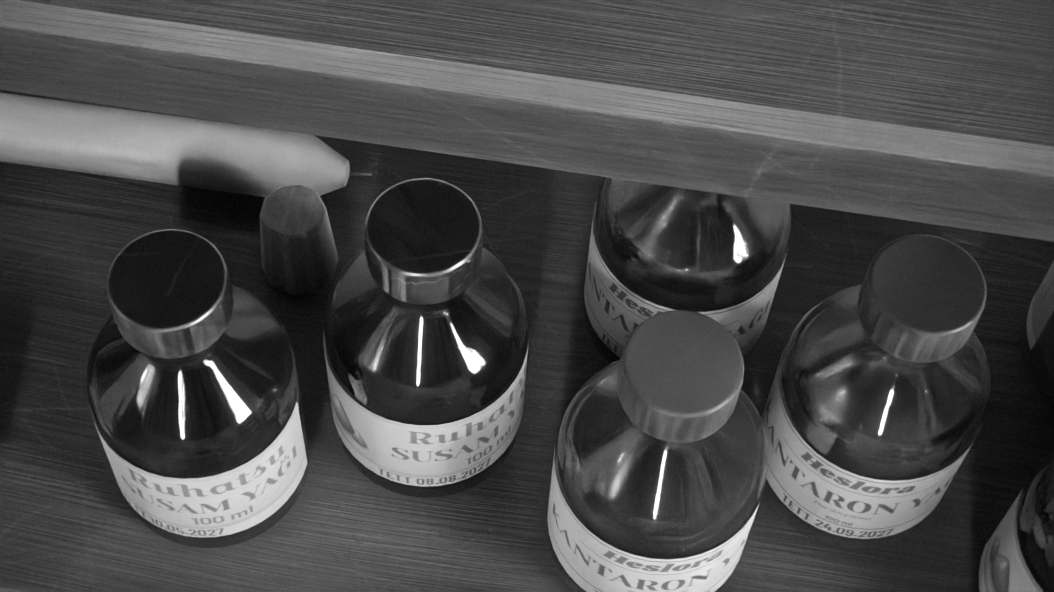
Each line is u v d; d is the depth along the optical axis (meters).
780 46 0.262
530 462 0.512
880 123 0.255
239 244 0.546
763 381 0.527
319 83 0.263
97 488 0.504
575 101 0.258
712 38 0.262
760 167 0.264
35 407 0.516
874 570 0.498
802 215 0.557
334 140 0.567
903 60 0.261
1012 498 0.510
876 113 0.256
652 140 0.262
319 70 0.260
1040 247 0.554
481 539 0.499
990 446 0.519
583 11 0.264
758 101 0.256
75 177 0.557
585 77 0.258
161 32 0.261
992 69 0.261
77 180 0.556
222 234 0.548
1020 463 0.516
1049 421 0.523
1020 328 0.539
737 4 0.265
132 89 0.271
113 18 0.261
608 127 0.261
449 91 0.260
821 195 0.267
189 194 0.555
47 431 0.512
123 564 0.493
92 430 0.513
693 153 0.263
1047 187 0.257
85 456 0.509
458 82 0.259
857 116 0.256
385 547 0.497
